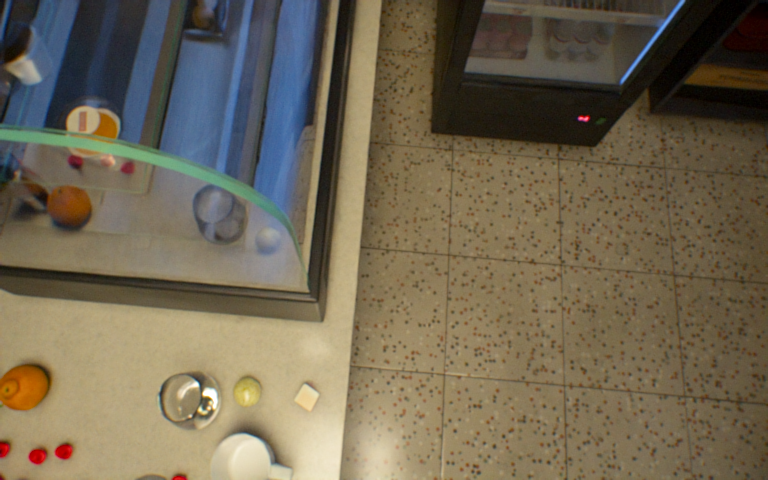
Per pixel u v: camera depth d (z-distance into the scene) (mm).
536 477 1803
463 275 1998
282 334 979
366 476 1797
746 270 2018
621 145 2160
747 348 1935
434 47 2281
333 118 914
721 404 1878
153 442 923
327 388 953
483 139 2160
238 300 853
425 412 1857
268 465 909
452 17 1711
